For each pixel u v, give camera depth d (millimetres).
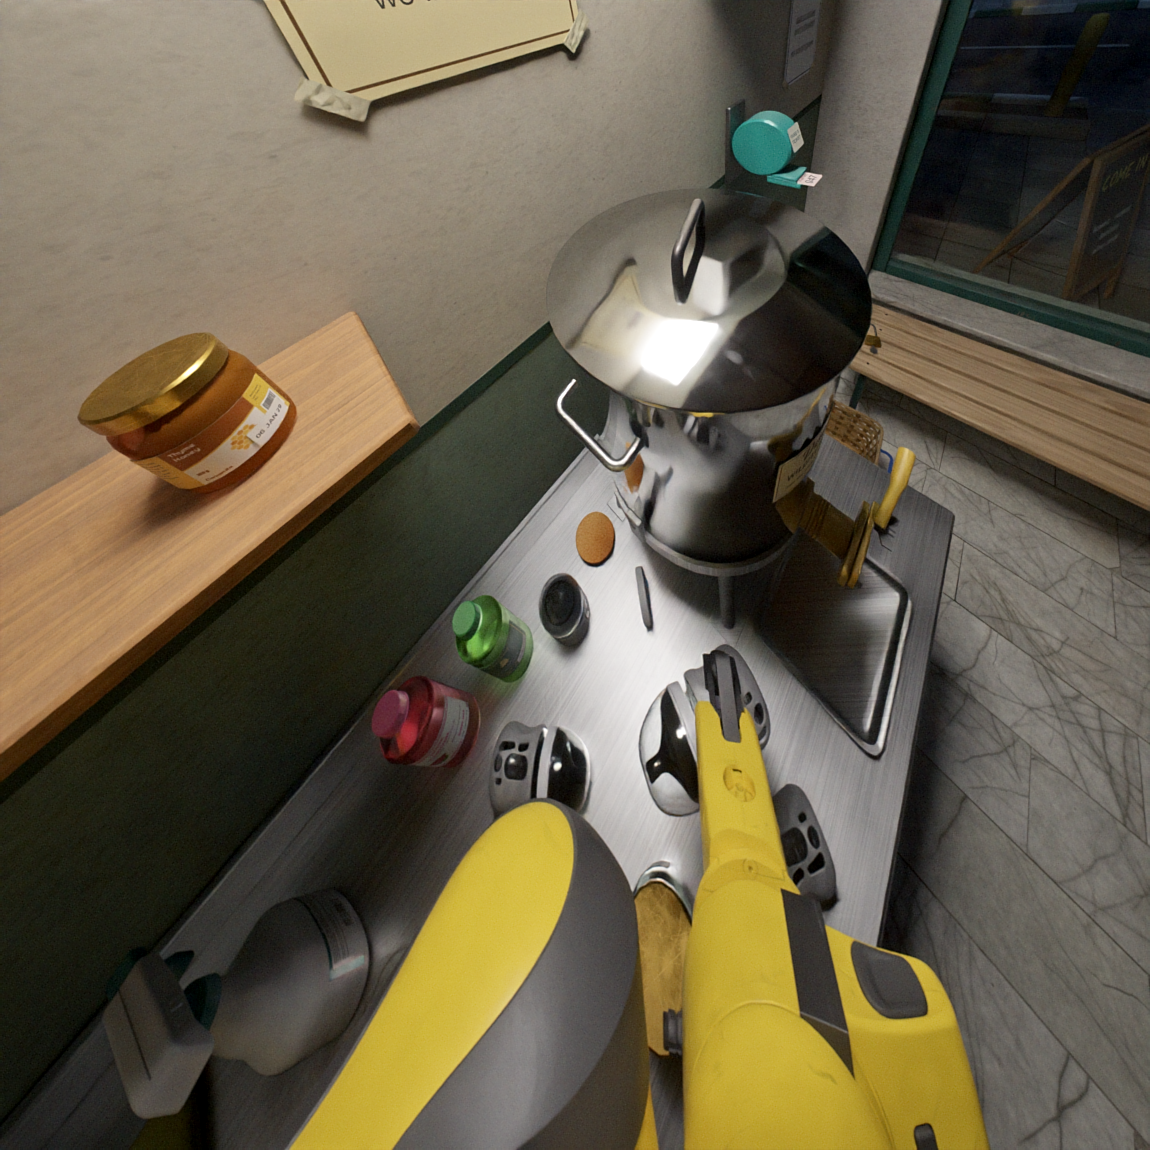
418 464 478
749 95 860
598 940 143
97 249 245
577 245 451
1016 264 1988
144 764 348
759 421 285
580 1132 115
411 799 495
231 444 225
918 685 504
